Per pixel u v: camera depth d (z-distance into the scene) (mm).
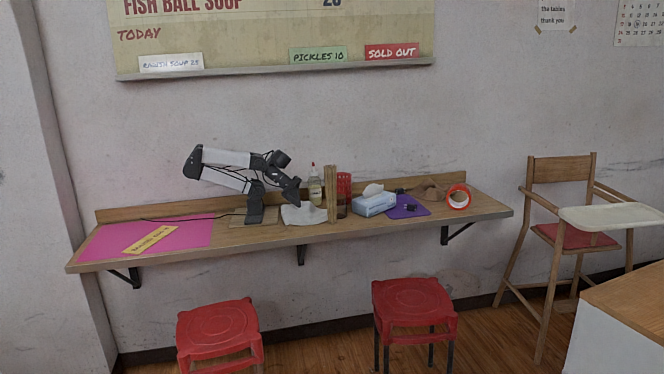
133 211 1757
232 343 1438
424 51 1797
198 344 1442
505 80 1937
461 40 1833
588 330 1079
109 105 1622
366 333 2174
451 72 1870
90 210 1734
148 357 2003
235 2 1586
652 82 2117
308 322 2138
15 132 1443
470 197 1675
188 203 1794
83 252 1481
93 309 1752
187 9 1558
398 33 1750
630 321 956
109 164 1692
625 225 1549
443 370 1902
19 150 1464
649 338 916
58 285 1654
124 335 1948
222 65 1647
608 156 2204
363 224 1612
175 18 1560
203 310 1635
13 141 1450
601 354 1046
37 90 1446
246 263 1960
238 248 1493
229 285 1978
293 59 1684
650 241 2486
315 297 2099
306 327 2137
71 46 1525
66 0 1472
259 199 1707
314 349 2076
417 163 1979
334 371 1929
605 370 1039
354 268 2093
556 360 1907
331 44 1708
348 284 2116
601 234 1887
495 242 2223
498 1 1811
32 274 1616
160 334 1985
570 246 1797
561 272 2393
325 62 1710
